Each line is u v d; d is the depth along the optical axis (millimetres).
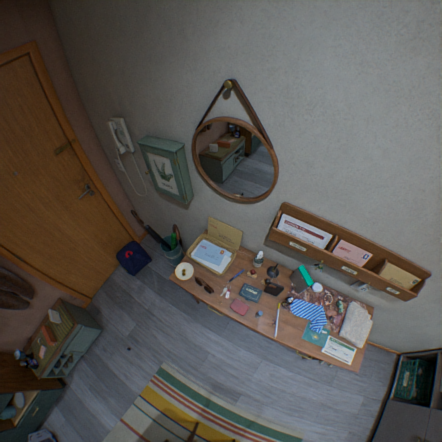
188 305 1670
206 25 333
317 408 970
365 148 379
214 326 1540
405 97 226
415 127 252
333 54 262
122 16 362
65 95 773
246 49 353
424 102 200
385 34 159
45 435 567
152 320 1575
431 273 439
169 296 1727
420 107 214
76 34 468
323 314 847
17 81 460
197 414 1034
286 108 433
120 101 737
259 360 1326
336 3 166
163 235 1944
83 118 974
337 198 545
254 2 240
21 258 873
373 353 1175
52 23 411
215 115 572
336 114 367
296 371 1226
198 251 1120
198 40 380
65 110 829
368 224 530
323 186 548
